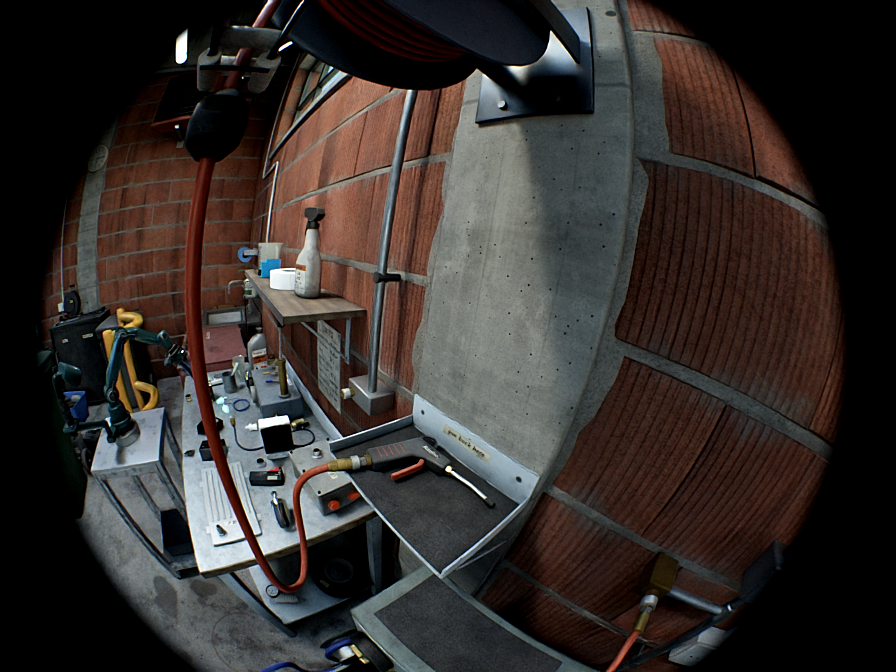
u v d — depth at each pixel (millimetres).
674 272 236
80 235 822
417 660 193
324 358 960
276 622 569
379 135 588
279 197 1385
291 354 1350
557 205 307
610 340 306
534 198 328
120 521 633
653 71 157
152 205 1496
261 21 66
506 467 415
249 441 819
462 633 238
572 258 309
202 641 376
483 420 448
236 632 542
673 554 233
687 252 219
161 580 534
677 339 245
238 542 463
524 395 387
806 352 109
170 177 1523
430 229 503
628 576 284
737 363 189
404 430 550
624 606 277
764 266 146
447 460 451
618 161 236
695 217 201
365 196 654
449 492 411
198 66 55
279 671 447
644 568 251
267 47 77
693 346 230
